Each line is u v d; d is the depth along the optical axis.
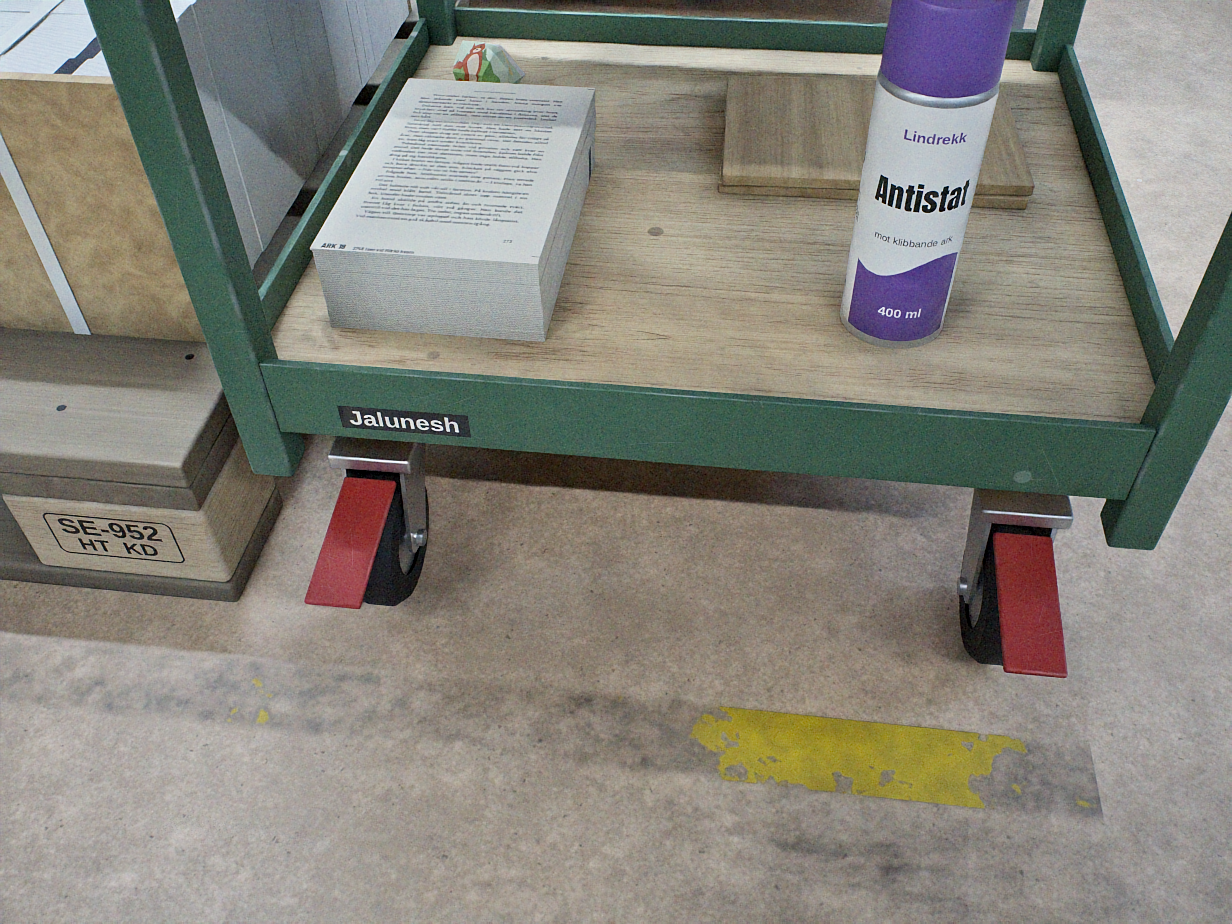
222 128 0.792
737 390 0.664
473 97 0.802
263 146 0.858
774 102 0.875
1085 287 0.729
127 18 0.504
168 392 0.756
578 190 0.782
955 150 0.593
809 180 0.798
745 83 0.898
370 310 0.700
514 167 0.733
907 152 0.598
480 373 0.679
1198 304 0.557
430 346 0.698
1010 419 0.606
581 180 0.792
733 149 0.826
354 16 1.023
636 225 0.789
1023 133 0.870
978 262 0.751
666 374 0.675
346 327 0.713
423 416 0.662
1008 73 0.940
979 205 0.796
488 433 0.666
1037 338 0.693
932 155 0.594
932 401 0.654
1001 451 0.622
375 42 1.081
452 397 0.649
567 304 0.726
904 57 0.570
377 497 0.727
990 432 0.614
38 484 0.739
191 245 0.592
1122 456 0.613
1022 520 0.689
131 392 0.757
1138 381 0.664
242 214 0.833
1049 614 0.660
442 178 0.725
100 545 0.779
